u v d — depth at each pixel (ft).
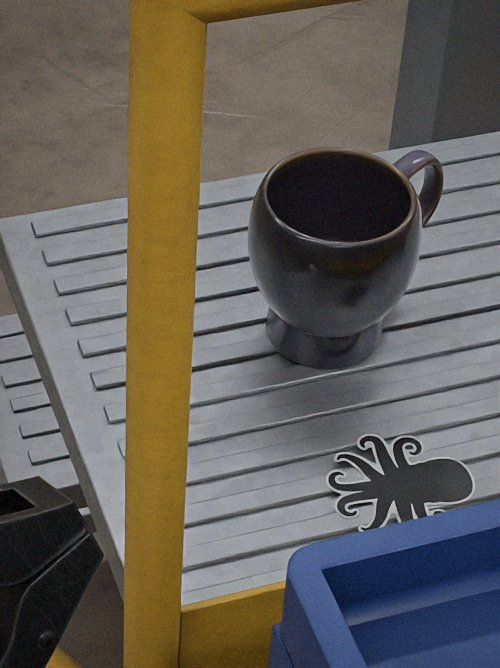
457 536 2.057
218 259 3.332
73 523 1.386
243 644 2.546
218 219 3.417
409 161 3.109
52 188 7.184
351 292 2.947
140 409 2.092
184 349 2.037
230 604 2.468
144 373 2.047
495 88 5.888
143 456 2.145
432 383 3.121
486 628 2.081
